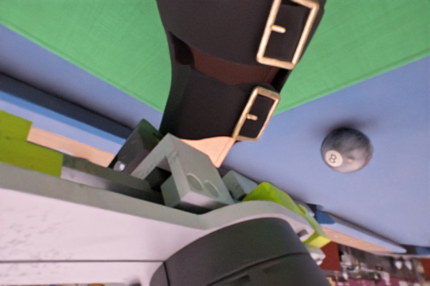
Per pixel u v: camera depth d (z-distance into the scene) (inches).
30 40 8.38
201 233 2.45
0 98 9.07
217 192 3.01
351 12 6.29
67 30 7.68
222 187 3.21
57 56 8.96
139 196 2.93
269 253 2.32
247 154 15.46
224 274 2.19
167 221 2.11
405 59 7.48
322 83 8.76
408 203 22.01
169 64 8.63
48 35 7.94
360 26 6.62
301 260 2.41
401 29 6.60
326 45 7.27
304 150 14.16
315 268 2.46
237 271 2.20
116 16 7.04
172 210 2.28
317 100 9.86
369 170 15.96
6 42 8.58
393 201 21.91
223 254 2.31
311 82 8.77
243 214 2.57
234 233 2.45
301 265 2.34
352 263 183.24
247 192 3.98
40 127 10.99
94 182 2.53
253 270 2.18
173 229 2.20
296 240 2.68
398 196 20.43
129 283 2.67
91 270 2.20
